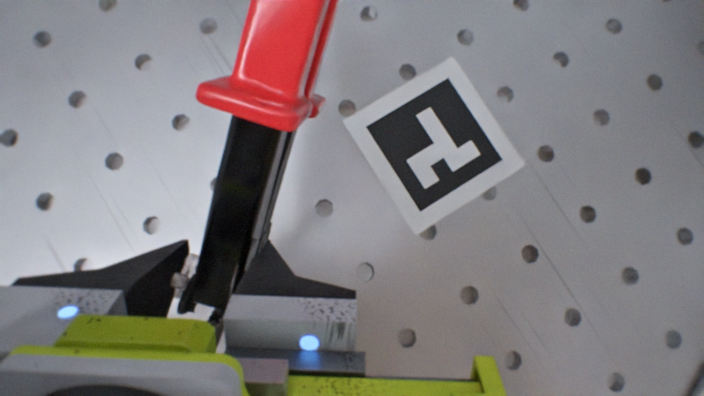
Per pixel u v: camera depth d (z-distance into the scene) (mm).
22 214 331
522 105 362
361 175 348
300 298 151
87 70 347
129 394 107
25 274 325
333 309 147
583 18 375
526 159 356
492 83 363
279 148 177
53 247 329
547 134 360
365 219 343
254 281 165
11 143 349
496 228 348
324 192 344
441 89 360
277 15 155
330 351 146
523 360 336
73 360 111
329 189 345
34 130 339
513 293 342
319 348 146
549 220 351
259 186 175
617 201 356
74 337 115
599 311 344
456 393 132
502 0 373
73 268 328
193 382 108
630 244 352
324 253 339
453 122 357
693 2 382
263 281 165
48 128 340
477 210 349
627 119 365
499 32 369
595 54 371
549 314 342
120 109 344
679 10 380
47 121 340
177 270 200
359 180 347
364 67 359
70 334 116
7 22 348
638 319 345
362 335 332
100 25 352
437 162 352
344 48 360
